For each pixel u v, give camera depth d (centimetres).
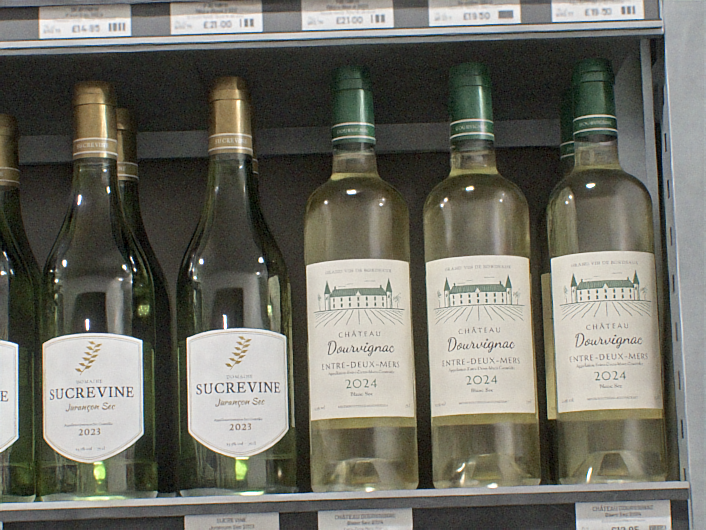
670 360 137.0
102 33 122.8
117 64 135.6
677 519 118.2
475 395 120.9
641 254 122.9
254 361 121.4
